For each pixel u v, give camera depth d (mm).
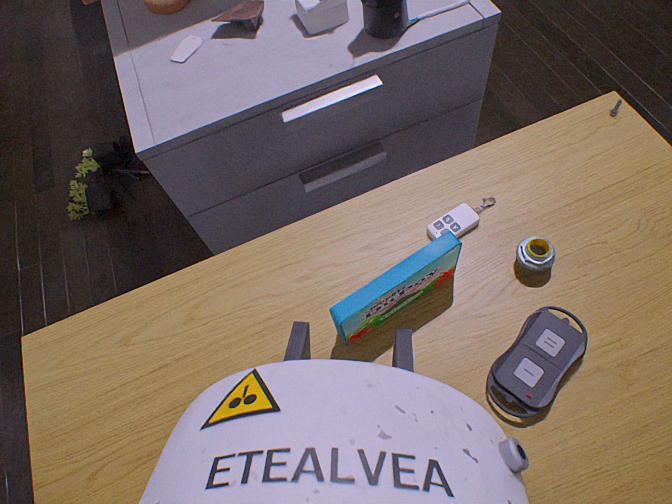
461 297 513
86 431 494
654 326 471
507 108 1629
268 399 82
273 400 81
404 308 515
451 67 748
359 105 740
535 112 1605
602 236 525
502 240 539
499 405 443
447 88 786
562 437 435
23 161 1813
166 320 544
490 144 604
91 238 1590
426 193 581
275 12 756
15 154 1838
